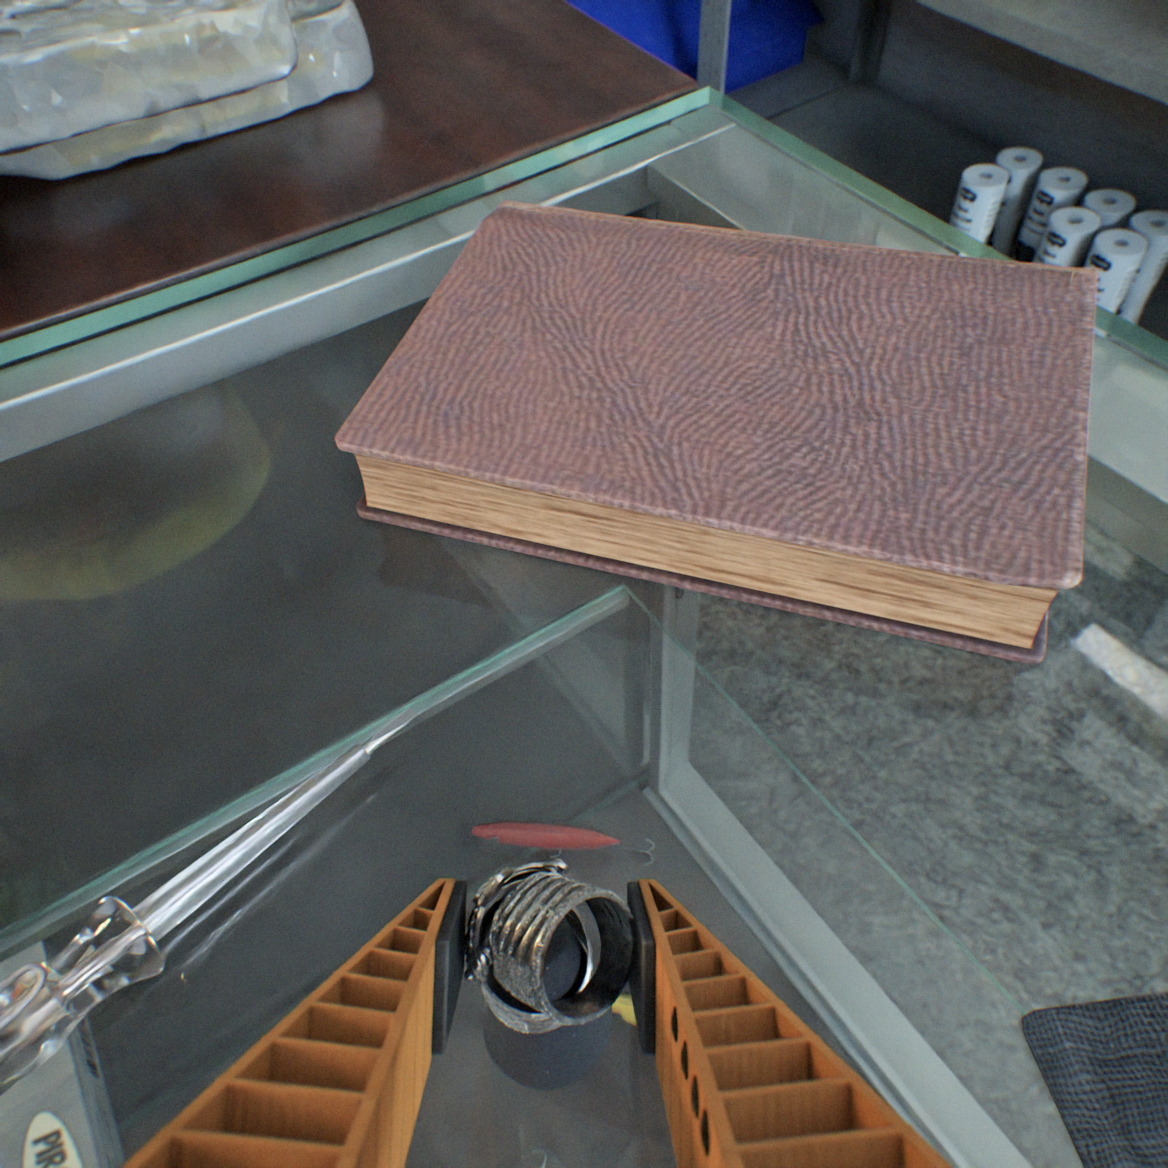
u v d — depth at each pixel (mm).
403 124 456
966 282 316
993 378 287
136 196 423
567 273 329
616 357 301
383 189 423
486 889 169
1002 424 275
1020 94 1901
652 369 297
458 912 172
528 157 441
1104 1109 199
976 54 1939
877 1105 109
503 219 351
